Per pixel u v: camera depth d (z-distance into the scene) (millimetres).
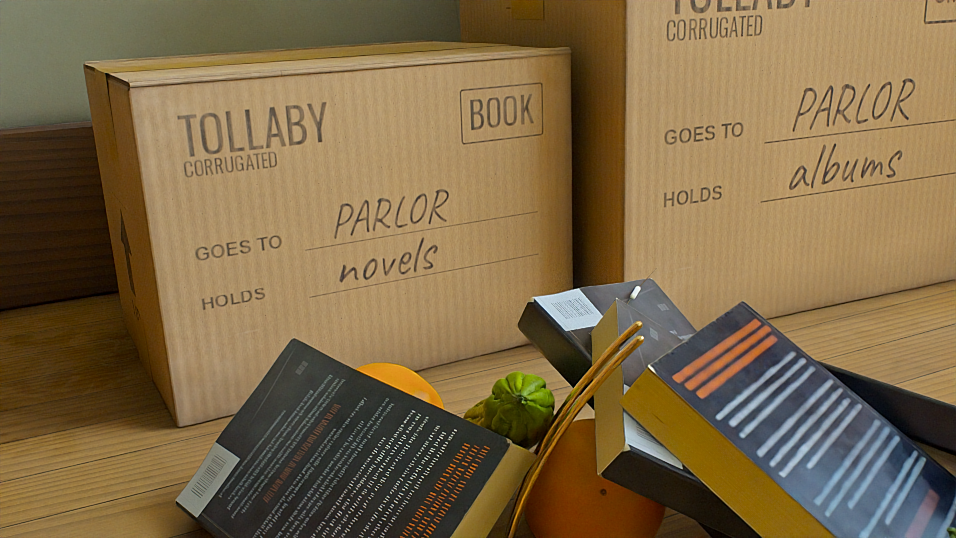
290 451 474
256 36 926
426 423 437
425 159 651
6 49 832
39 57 845
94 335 796
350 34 968
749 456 345
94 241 889
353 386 482
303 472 459
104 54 868
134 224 619
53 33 845
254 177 595
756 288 754
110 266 901
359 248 644
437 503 403
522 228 704
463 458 412
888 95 758
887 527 351
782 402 387
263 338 625
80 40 856
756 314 441
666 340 440
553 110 691
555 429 418
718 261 731
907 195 795
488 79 659
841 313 776
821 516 337
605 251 717
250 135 587
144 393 672
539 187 702
